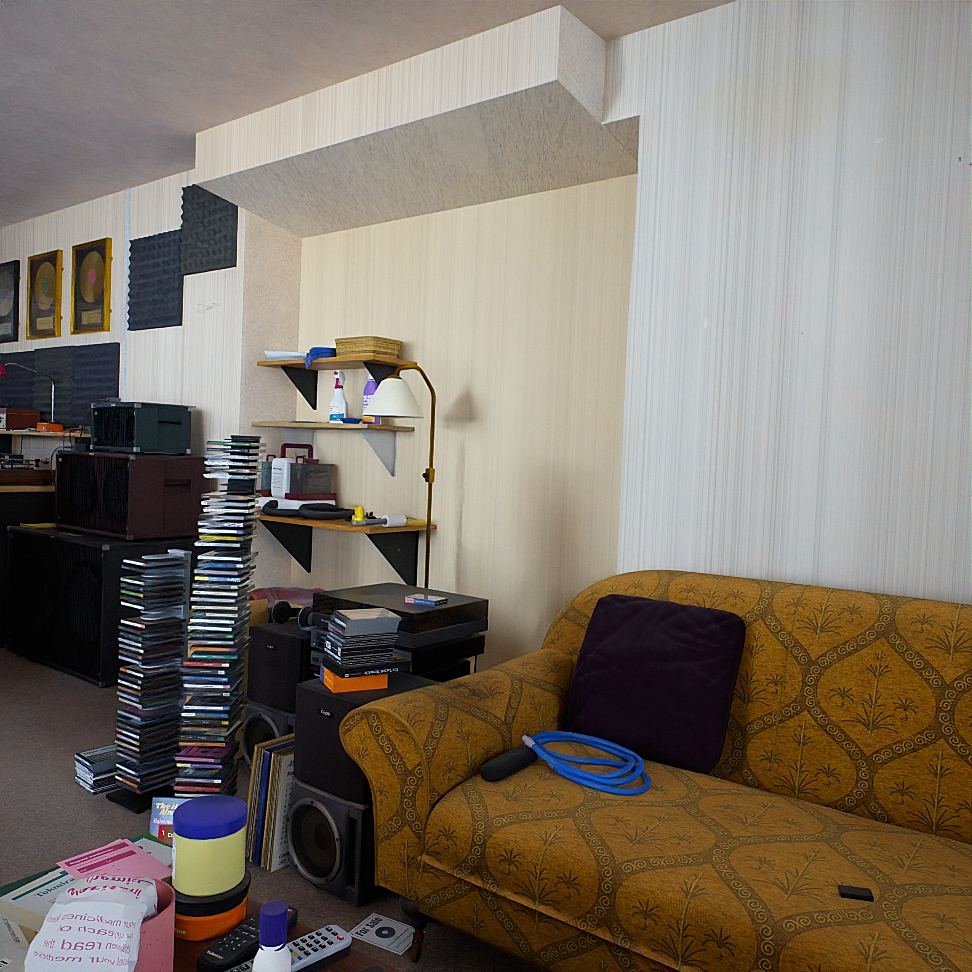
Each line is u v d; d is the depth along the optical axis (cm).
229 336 414.5
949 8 219.6
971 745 174.5
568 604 242.8
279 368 427.2
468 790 174.8
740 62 254.2
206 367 426.7
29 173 452.4
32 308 545.7
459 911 165.4
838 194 236.7
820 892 137.8
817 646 198.1
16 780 268.6
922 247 223.6
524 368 346.8
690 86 264.1
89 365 498.7
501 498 354.3
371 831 202.8
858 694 189.3
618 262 319.5
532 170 323.7
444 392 373.9
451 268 371.2
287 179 364.2
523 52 269.7
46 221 534.4
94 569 380.1
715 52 259.0
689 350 264.5
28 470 443.1
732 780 200.0
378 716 180.9
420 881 171.1
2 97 351.6
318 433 426.4
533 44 267.3
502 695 201.9
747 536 253.1
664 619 209.0
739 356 254.5
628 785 181.5
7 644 427.3
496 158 318.2
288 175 360.0
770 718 197.8
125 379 474.5
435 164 330.3
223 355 417.6
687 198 264.8
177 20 280.8
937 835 174.5
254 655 277.2
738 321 254.7
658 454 271.2
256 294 413.8
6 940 106.7
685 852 150.6
